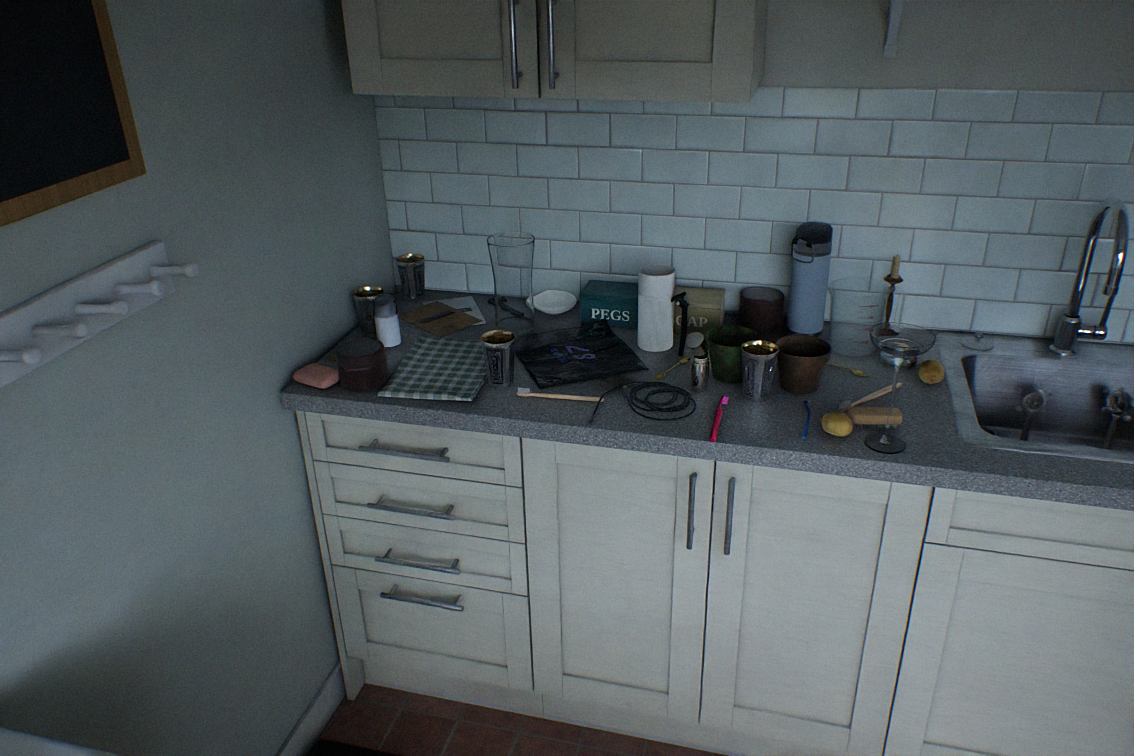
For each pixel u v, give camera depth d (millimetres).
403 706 2300
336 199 2065
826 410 1750
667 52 1658
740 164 2023
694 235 2123
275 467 1930
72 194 1308
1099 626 1666
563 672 2085
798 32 1881
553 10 1671
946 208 1949
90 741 1481
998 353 1952
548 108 2081
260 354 1834
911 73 1859
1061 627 1688
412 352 2010
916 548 1686
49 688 1384
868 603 1778
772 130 1972
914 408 1749
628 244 2179
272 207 1823
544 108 2084
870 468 1594
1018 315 2009
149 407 1534
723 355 1829
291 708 2101
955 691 1816
